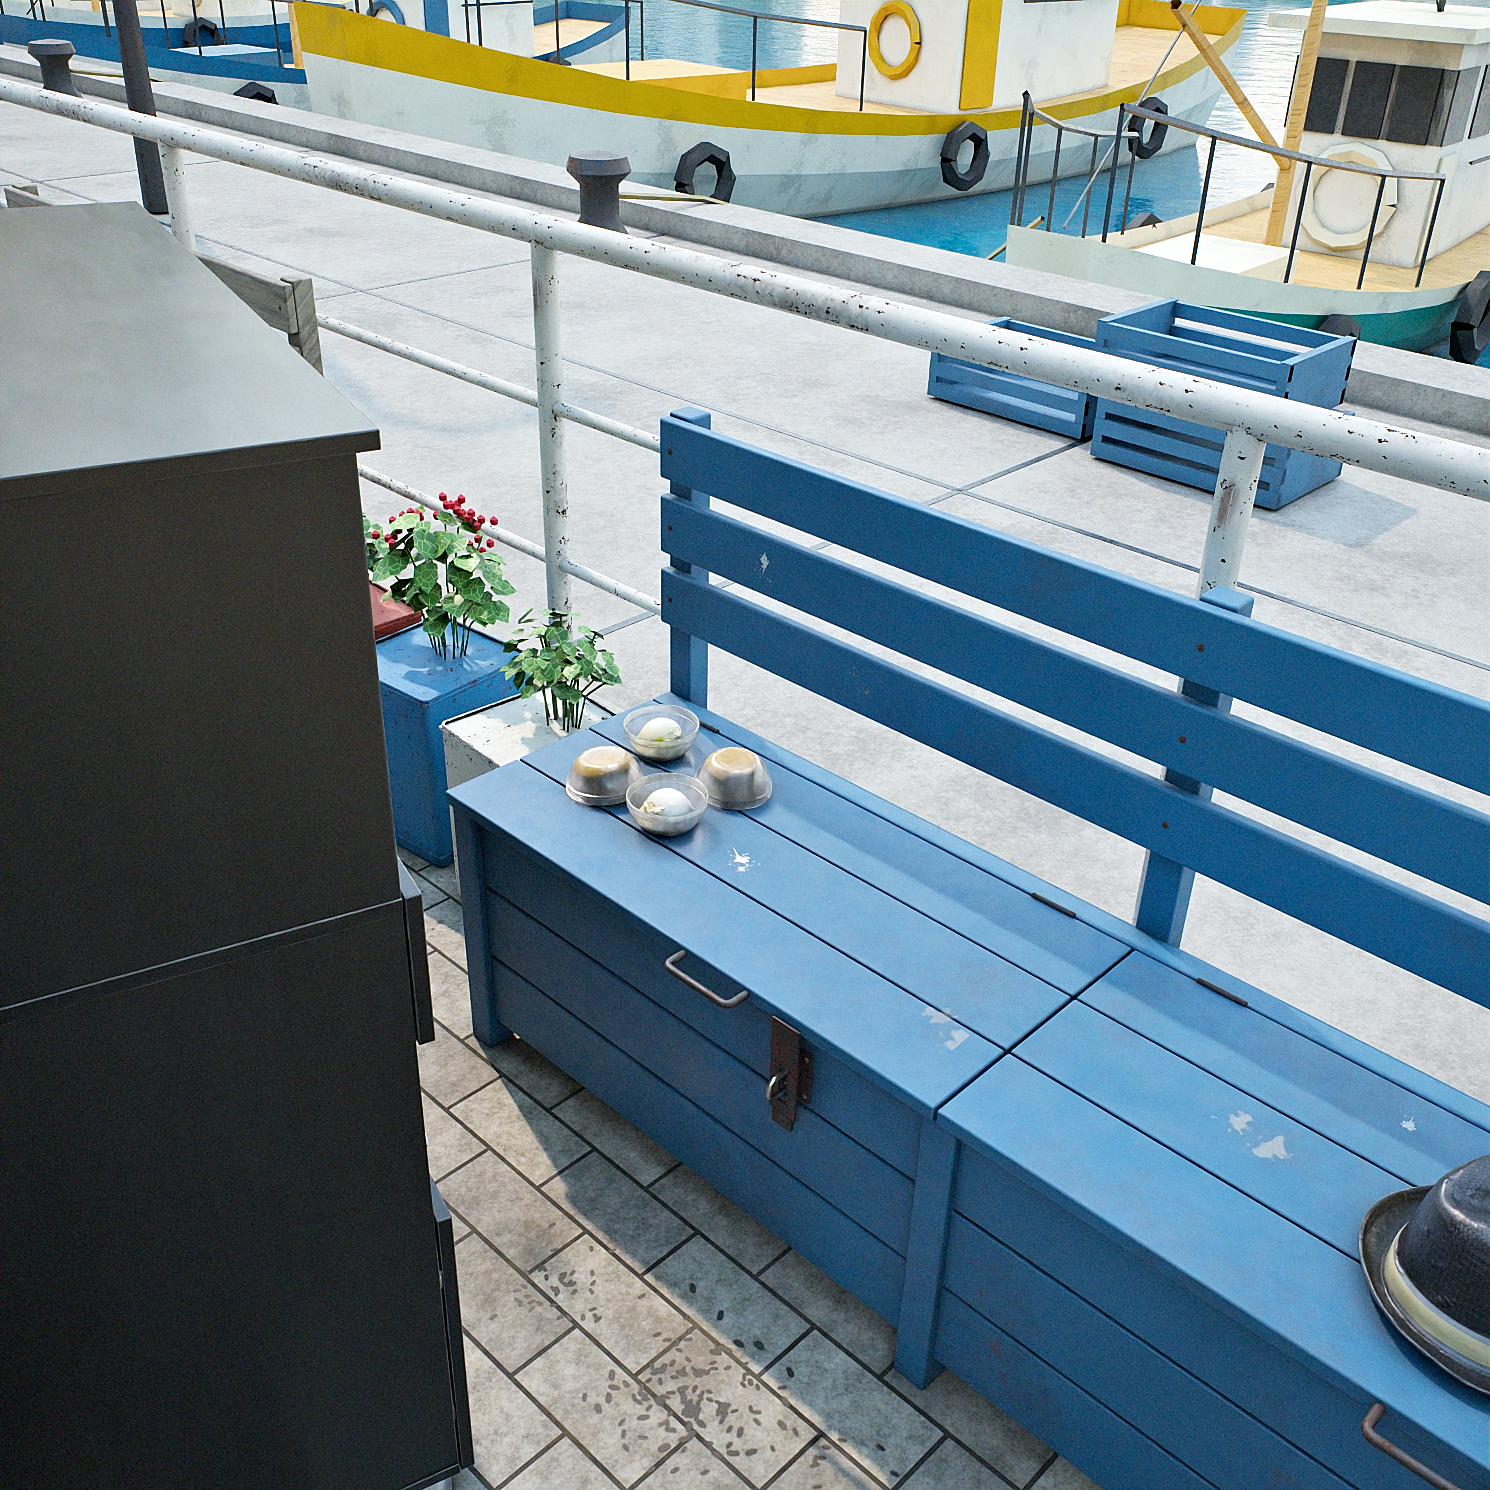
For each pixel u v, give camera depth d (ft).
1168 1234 4.487
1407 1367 4.106
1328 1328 4.210
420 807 8.300
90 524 3.121
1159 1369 4.698
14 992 3.515
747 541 6.493
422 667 8.247
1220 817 5.271
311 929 3.839
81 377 3.589
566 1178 6.476
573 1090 6.940
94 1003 3.632
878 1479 5.302
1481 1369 4.090
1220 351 13.457
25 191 10.679
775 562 6.415
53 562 3.119
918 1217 5.239
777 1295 5.973
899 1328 5.565
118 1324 4.117
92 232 4.990
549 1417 5.481
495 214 7.787
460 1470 5.292
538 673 7.321
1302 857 5.093
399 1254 4.534
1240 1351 4.422
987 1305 5.203
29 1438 4.143
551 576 8.576
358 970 3.980
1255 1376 4.415
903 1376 5.667
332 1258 4.404
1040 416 15.359
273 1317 4.393
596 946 6.211
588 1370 5.655
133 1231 4.000
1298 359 13.197
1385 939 4.980
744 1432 5.448
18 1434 4.117
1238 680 5.026
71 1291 3.987
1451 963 4.841
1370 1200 4.623
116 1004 3.664
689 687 7.243
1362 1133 4.870
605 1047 6.457
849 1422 5.493
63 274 4.473
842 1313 5.907
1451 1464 4.017
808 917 5.797
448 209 8.034
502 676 8.266
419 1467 5.034
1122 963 5.600
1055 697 5.601
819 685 6.493
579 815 6.376
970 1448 5.415
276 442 3.233
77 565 3.146
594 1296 5.947
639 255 7.130
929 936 5.713
